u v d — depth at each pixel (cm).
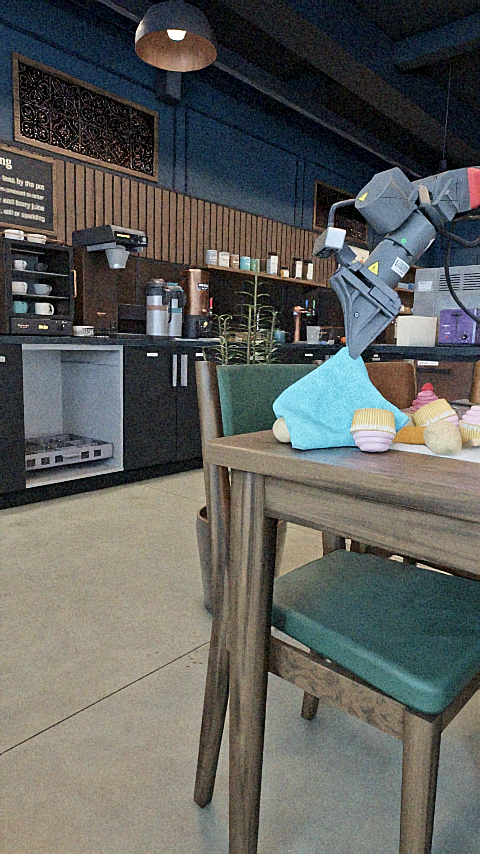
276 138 515.4
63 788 113.3
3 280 294.0
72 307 322.0
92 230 346.8
